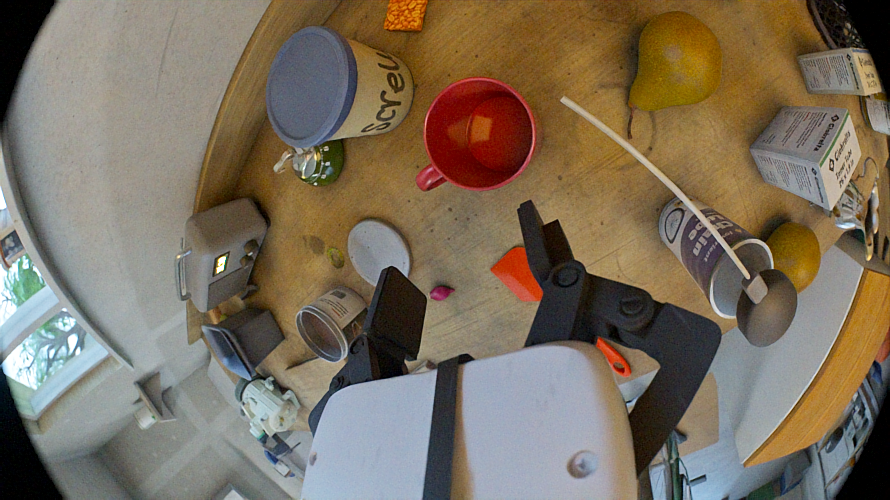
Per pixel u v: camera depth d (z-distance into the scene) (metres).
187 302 0.691
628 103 0.207
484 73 0.252
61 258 0.134
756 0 0.085
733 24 0.122
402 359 0.124
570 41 0.210
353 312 0.399
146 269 0.402
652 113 0.206
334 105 0.191
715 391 1.062
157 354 0.775
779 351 0.428
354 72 0.185
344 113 0.199
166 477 0.950
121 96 0.133
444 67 0.263
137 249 0.336
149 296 0.477
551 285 0.081
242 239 0.389
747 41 0.121
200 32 0.170
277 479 1.779
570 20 0.201
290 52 0.189
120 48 0.089
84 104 0.084
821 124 0.065
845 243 0.225
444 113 0.214
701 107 0.181
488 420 0.054
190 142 0.299
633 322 0.063
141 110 0.176
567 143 0.250
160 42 0.133
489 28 0.232
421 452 0.054
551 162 0.262
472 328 0.370
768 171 0.151
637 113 0.212
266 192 0.434
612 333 0.076
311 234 0.422
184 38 0.158
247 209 0.413
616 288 0.073
